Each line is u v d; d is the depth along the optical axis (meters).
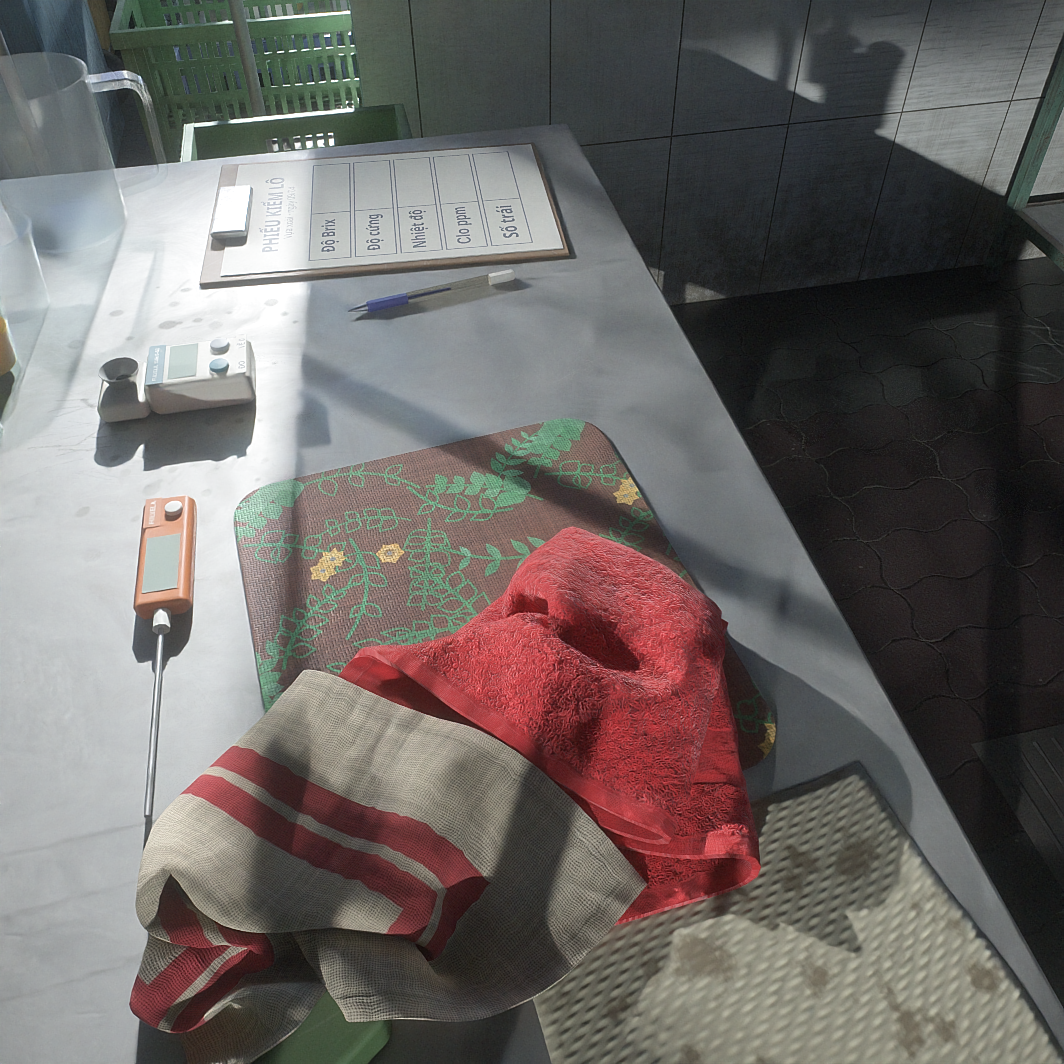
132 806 0.481
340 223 0.882
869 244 2.217
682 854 0.448
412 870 0.418
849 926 0.435
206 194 0.934
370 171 0.954
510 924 0.430
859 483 1.797
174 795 0.485
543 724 0.464
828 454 1.855
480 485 0.638
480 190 0.923
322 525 0.614
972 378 2.016
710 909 0.441
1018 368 2.039
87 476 0.652
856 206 2.137
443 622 0.557
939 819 0.471
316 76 1.952
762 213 2.100
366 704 0.492
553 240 0.856
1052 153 2.146
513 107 1.824
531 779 0.452
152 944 0.410
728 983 0.418
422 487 0.637
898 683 1.484
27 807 0.481
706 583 0.579
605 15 1.741
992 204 2.209
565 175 0.953
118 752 0.503
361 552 0.597
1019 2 1.884
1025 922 1.226
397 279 0.822
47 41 2.259
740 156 1.993
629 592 0.514
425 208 0.900
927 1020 0.407
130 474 0.653
